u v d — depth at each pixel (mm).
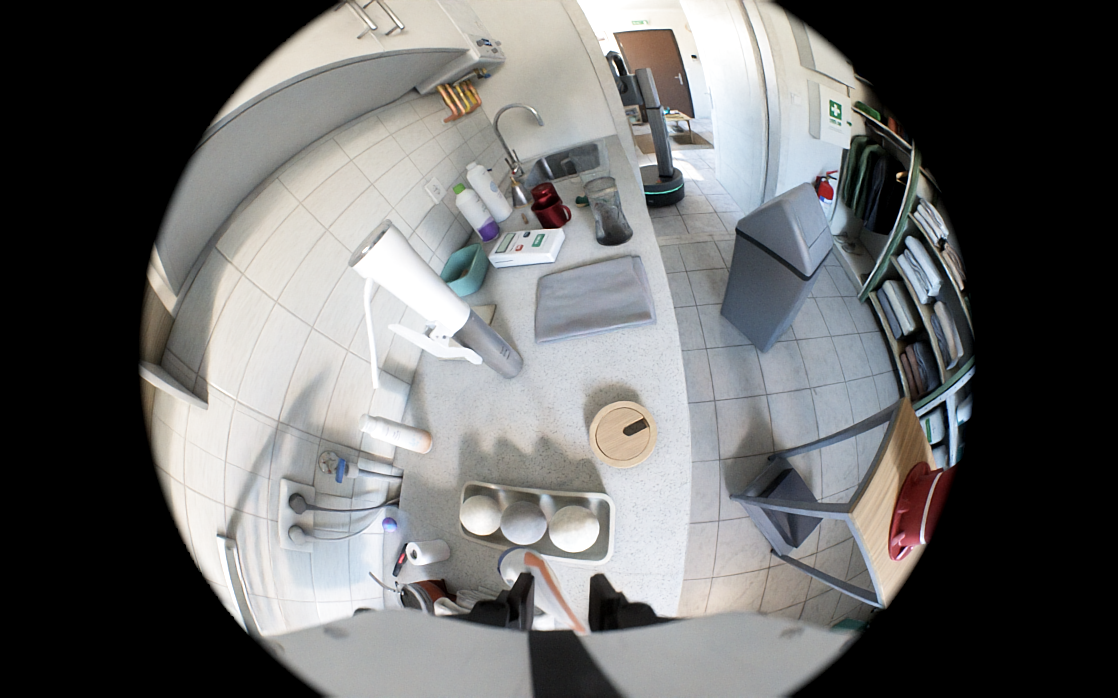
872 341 740
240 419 180
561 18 390
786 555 507
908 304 409
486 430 454
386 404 515
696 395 1157
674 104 2855
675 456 322
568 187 799
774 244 651
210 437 105
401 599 242
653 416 361
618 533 297
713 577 699
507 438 431
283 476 239
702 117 2926
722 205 1683
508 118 959
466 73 514
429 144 615
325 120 201
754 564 642
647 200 1873
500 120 968
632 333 440
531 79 743
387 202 508
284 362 286
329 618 158
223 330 156
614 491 330
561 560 277
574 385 434
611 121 943
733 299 1093
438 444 478
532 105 888
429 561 306
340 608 203
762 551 659
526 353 504
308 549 219
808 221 513
